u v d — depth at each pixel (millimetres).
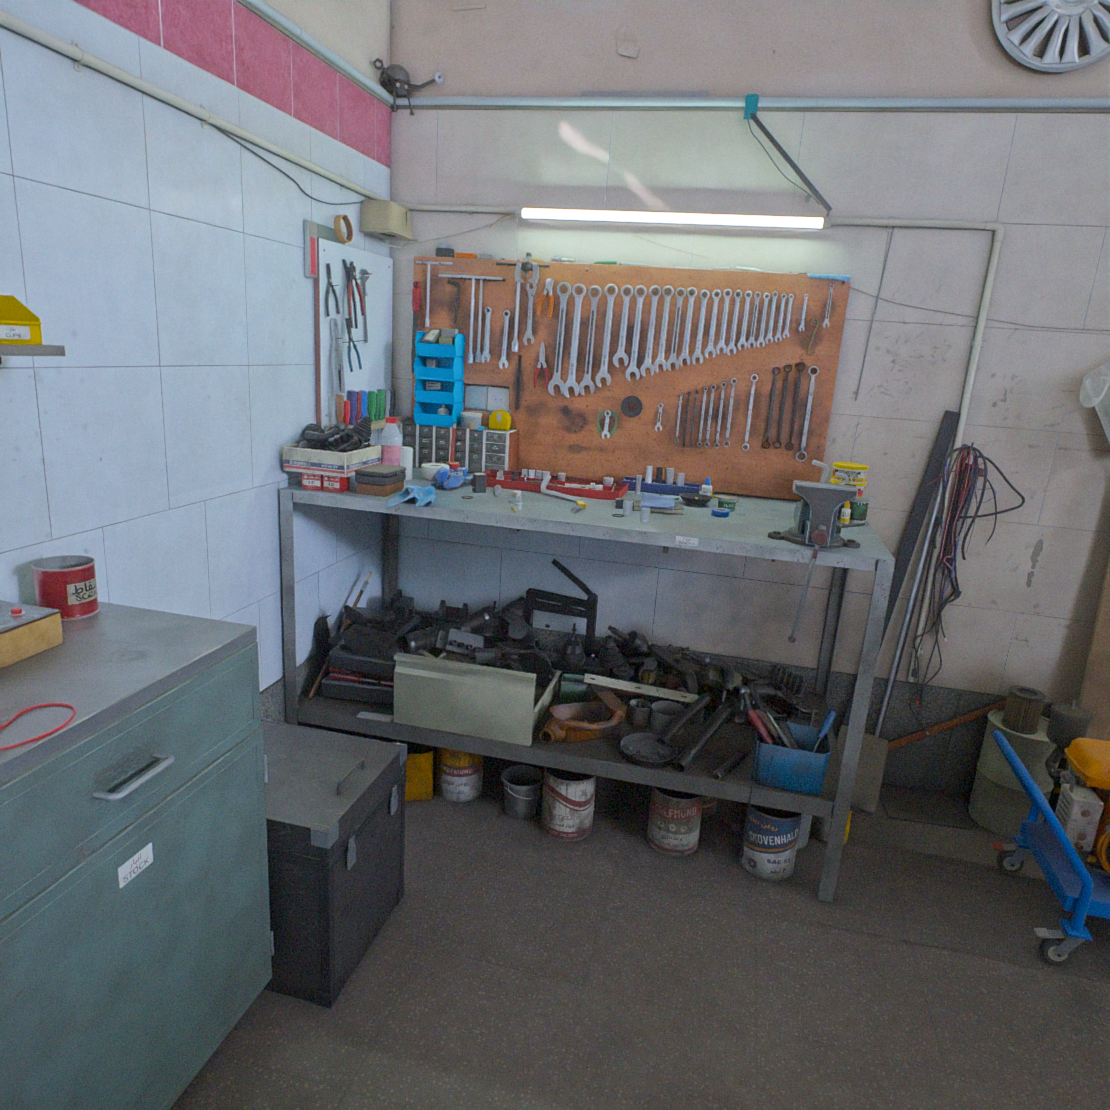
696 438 2685
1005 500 2538
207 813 1400
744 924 2091
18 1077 1060
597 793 2544
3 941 1008
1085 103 2224
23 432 1462
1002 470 2518
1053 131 2273
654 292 2602
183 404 1869
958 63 2295
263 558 2270
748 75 2425
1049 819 1935
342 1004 1756
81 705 1148
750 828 2285
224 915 1491
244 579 2193
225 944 1507
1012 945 2082
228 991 1537
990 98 2274
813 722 2484
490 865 2256
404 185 2735
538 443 2816
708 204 2528
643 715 2467
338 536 2691
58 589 1441
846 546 2038
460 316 2770
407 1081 1585
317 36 2234
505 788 2450
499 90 2600
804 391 2569
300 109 2178
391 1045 1663
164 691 1266
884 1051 1731
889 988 1909
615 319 2651
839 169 2420
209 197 1868
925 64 2314
